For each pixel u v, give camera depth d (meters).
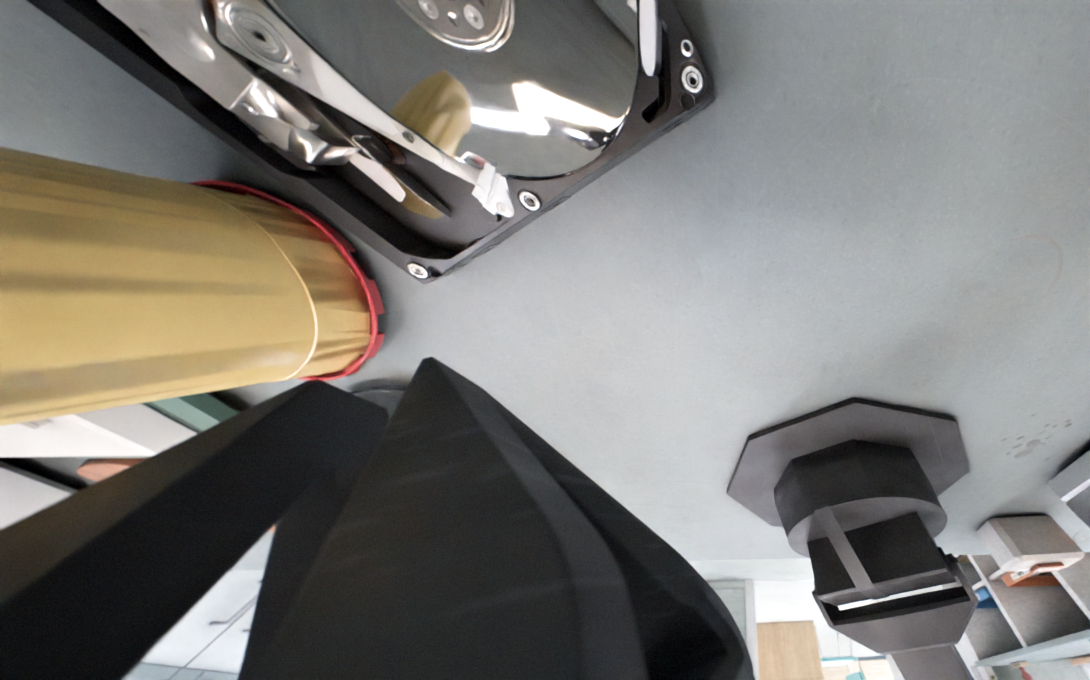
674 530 0.400
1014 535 0.406
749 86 0.128
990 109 0.138
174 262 0.105
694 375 0.229
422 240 0.156
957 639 0.228
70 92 0.118
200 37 0.100
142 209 0.100
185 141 0.129
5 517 0.234
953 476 0.337
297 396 0.051
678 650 0.058
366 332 0.173
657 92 0.114
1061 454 0.334
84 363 0.095
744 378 0.234
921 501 0.247
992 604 1.504
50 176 0.088
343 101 0.111
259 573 0.967
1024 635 1.161
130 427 0.182
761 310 0.197
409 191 0.142
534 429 0.257
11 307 0.081
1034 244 0.180
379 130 0.116
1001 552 0.410
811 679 3.460
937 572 0.225
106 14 0.099
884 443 0.288
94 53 0.112
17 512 0.238
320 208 0.131
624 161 0.142
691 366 0.224
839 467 0.265
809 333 0.211
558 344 0.205
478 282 0.175
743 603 2.566
